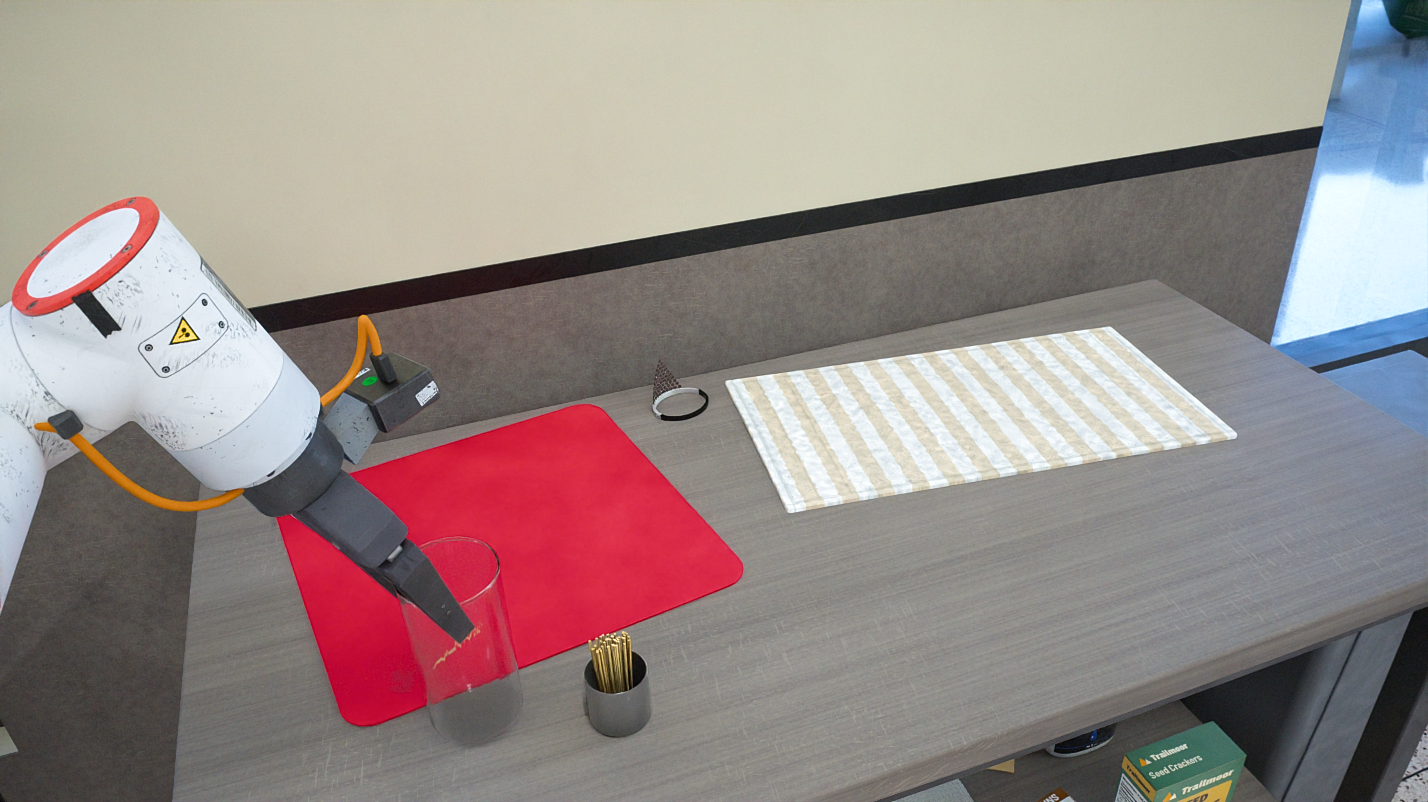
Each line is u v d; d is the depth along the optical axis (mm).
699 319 1251
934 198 1281
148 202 502
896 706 780
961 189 1288
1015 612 860
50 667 1179
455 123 1050
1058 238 1375
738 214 1205
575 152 1106
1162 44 1289
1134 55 1283
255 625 882
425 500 1022
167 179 982
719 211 1195
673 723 776
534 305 1171
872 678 805
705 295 1238
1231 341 1233
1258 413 1098
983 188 1298
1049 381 1163
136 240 476
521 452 1088
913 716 771
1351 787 1145
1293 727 1425
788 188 1211
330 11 962
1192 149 1381
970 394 1145
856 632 849
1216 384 1151
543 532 973
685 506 998
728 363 1294
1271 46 1347
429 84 1023
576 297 1183
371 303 1106
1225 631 829
